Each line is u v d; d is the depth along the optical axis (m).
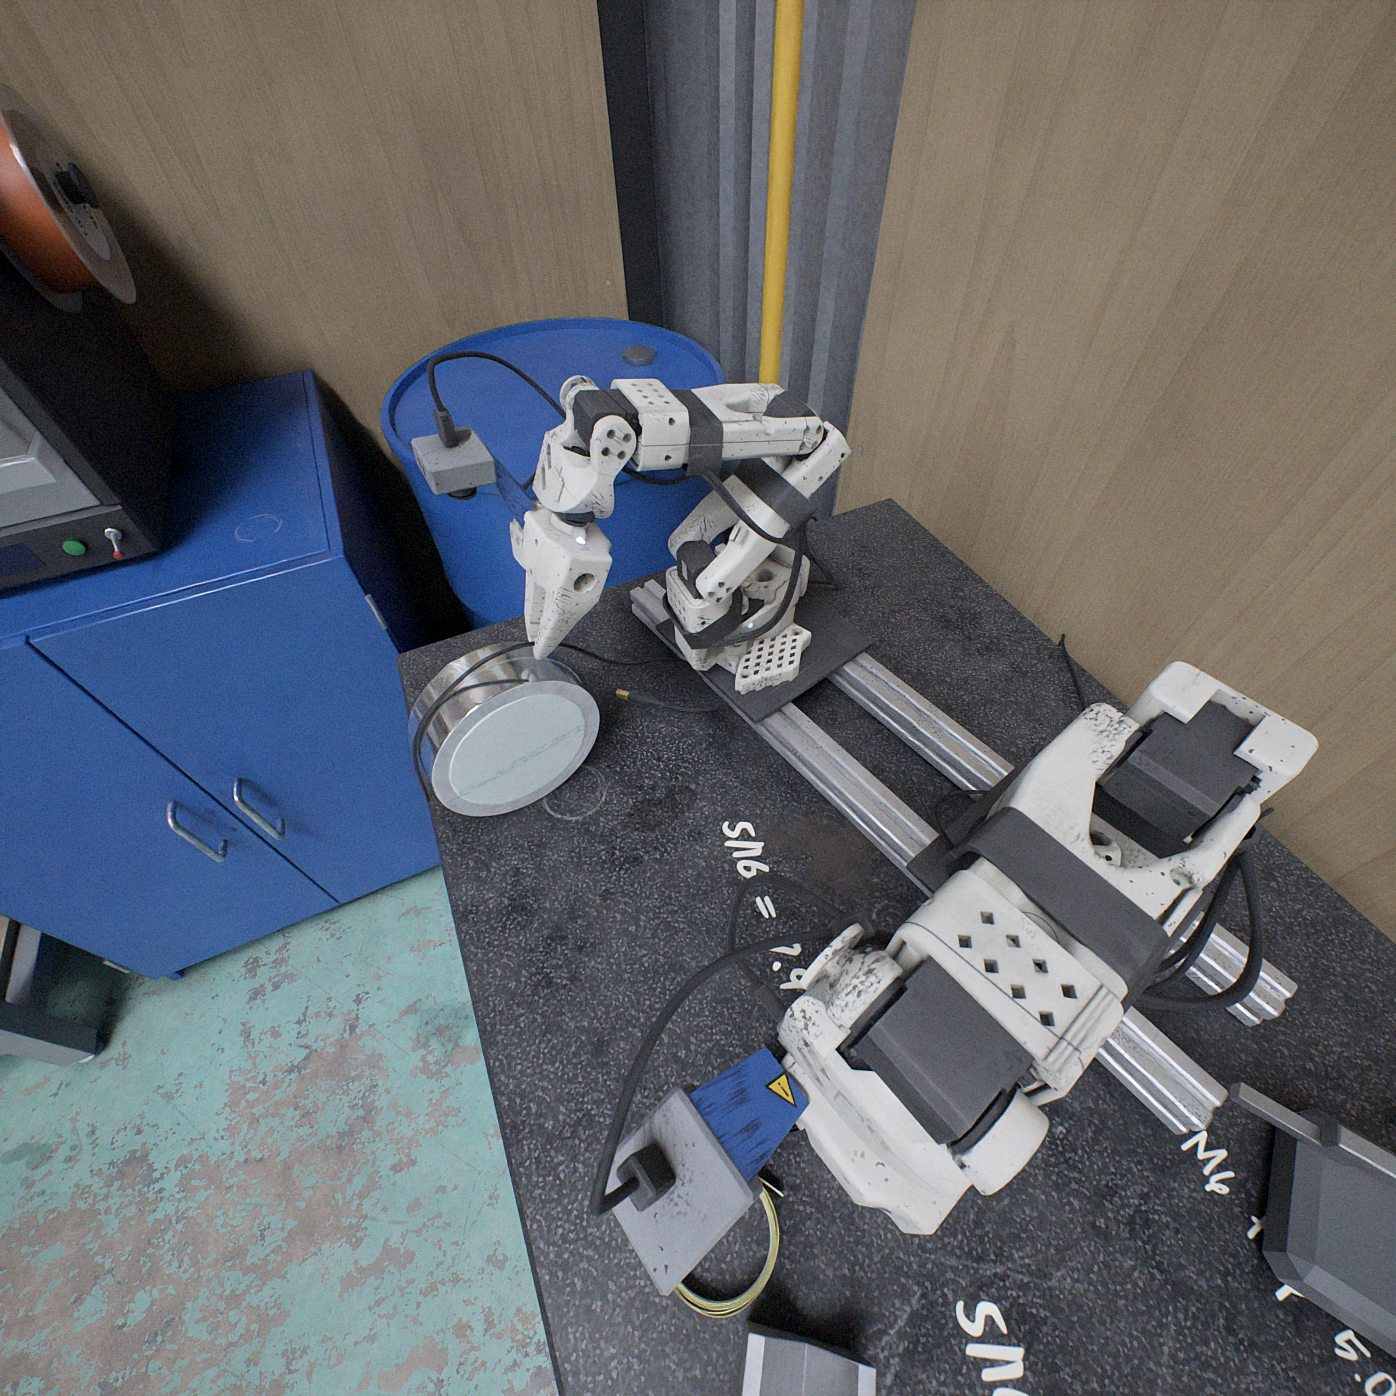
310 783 1.093
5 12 0.804
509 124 1.082
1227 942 0.423
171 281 1.038
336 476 1.005
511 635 0.656
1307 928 0.459
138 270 1.013
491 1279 1.040
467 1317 1.013
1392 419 0.400
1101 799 0.268
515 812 0.528
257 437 1.030
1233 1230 0.356
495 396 1.095
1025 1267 0.348
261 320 1.121
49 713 0.819
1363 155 0.373
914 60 0.618
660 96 1.229
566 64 1.061
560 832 0.516
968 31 0.560
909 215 0.686
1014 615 0.663
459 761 0.449
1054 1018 0.159
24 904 1.011
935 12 0.582
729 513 0.468
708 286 1.491
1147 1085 0.380
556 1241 0.358
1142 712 0.234
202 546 0.854
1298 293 0.420
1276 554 0.482
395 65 0.979
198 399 1.113
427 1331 1.004
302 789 1.095
